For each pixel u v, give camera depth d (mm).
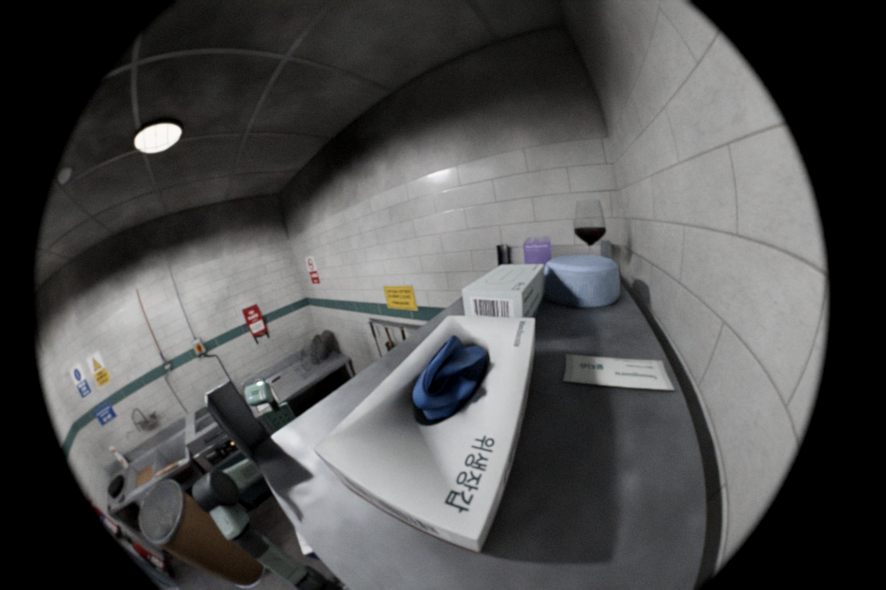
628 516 62
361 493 112
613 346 242
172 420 934
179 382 1081
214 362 1404
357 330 1801
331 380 2529
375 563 75
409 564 75
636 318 284
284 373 1883
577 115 496
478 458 100
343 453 113
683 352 192
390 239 1206
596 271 348
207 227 1305
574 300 381
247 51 246
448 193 909
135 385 677
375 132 978
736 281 83
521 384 149
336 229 1468
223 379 1461
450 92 693
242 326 1662
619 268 624
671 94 92
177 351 1103
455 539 71
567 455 132
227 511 199
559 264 411
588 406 171
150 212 728
